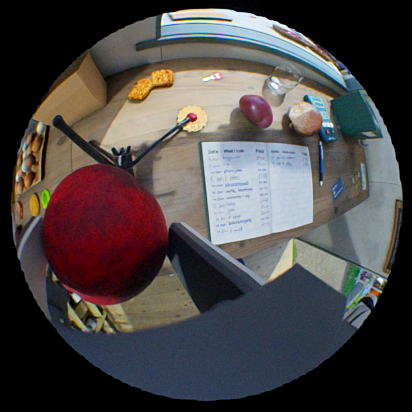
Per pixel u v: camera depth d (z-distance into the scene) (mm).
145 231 54
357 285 2236
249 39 208
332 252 837
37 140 185
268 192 348
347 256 681
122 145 291
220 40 211
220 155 320
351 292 2176
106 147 284
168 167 315
